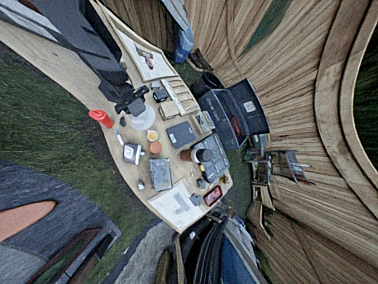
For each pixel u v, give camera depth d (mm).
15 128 731
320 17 1242
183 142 659
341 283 2156
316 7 1248
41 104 784
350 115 1323
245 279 895
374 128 1683
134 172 484
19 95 761
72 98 850
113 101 423
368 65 1556
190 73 1980
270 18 1397
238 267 931
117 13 1215
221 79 2482
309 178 1869
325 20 1234
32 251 730
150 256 1039
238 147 1563
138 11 1248
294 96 1431
